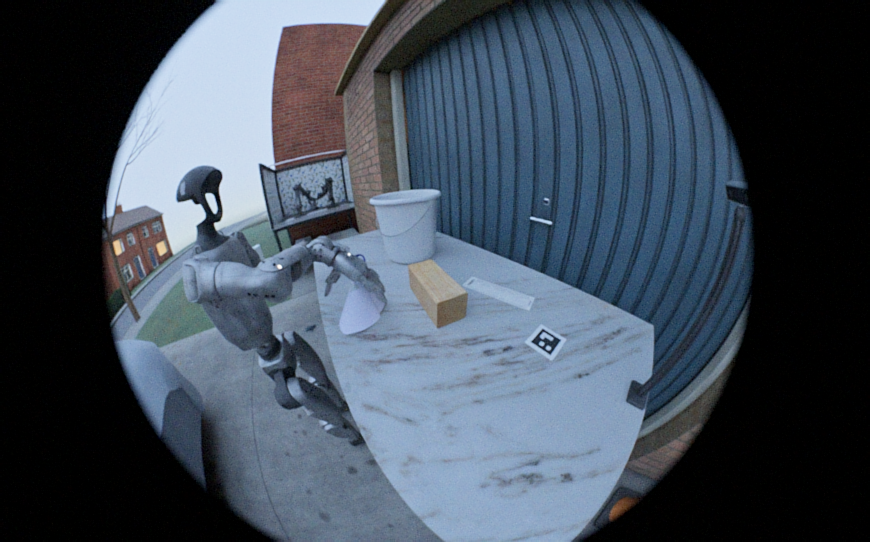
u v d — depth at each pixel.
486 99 0.668
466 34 0.521
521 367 0.310
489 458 0.156
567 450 0.121
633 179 0.320
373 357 0.370
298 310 1.643
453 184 1.069
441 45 0.669
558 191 0.590
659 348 0.258
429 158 1.175
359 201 2.101
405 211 0.650
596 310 0.395
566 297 0.479
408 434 0.211
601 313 0.378
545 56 0.355
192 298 0.131
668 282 0.258
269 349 0.360
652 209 0.285
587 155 0.437
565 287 0.523
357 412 0.244
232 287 0.185
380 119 1.172
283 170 2.418
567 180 0.539
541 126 0.535
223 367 0.757
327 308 0.529
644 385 0.121
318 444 0.532
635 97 0.178
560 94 0.405
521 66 0.453
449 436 0.204
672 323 0.221
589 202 0.492
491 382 0.294
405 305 0.538
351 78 1.353
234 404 0.521
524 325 0.417
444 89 0.829
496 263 0.723
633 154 0.287
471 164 0.919
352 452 0.537
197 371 0.540
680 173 0.147
